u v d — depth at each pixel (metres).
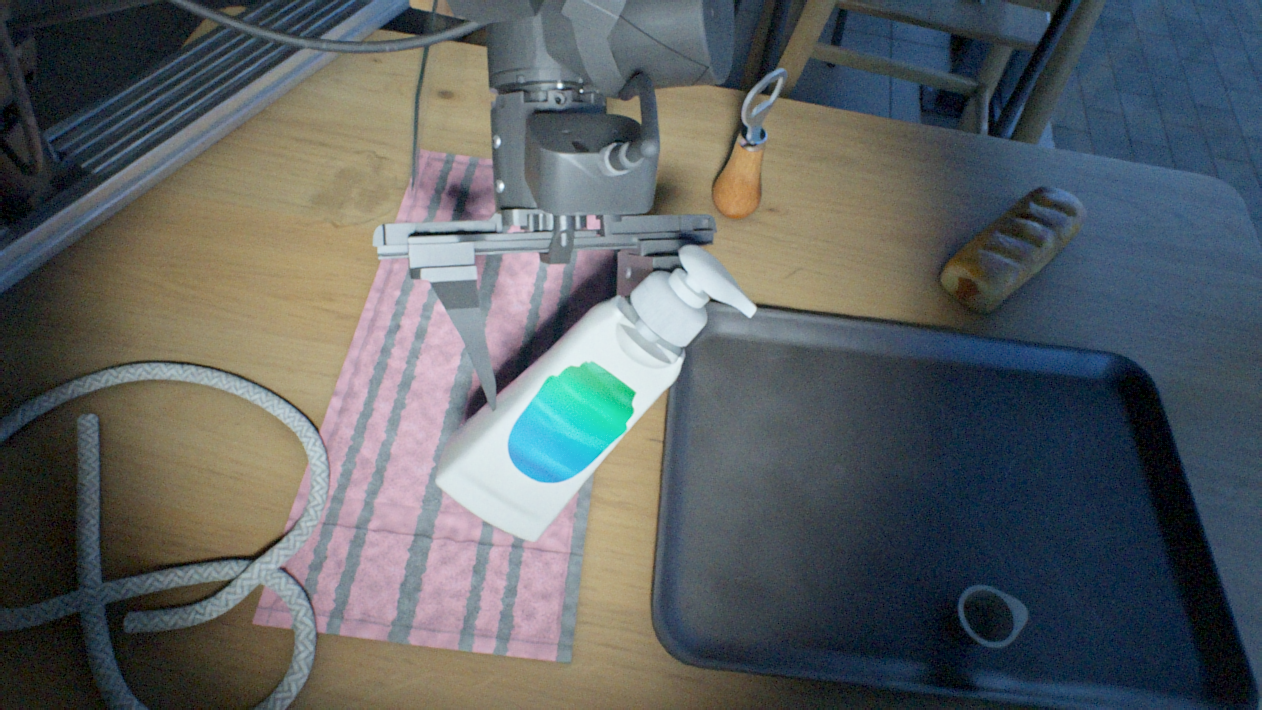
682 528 0.500
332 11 0.731
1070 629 0.479
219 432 0.520
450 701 0.439
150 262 0.594
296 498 0.494
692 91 0.744
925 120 1.868
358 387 0.541
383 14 0.763
